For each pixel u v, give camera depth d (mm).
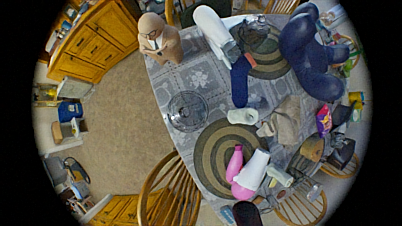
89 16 339
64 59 407
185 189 464
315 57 221
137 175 1047
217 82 332
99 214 474
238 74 324
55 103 616
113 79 1103
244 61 321
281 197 302
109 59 909
